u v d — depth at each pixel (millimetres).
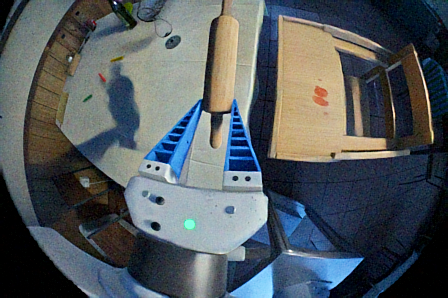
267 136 1017
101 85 407
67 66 479
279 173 930
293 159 281
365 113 448
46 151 323
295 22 398
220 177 285
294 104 327
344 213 730
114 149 328
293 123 316
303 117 316
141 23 470
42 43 242
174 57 385
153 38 425
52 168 343
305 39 376
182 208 67
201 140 312
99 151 332
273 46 1222
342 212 739
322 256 182
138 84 377
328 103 317
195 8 444
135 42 437
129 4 486
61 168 433
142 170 90
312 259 178
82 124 374
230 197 75
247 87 335
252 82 366
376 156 237
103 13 700
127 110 357
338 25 1239
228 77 180
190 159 302
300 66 353
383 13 1283
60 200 310
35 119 257
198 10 437
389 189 668
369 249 441
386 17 1253
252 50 362
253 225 60
